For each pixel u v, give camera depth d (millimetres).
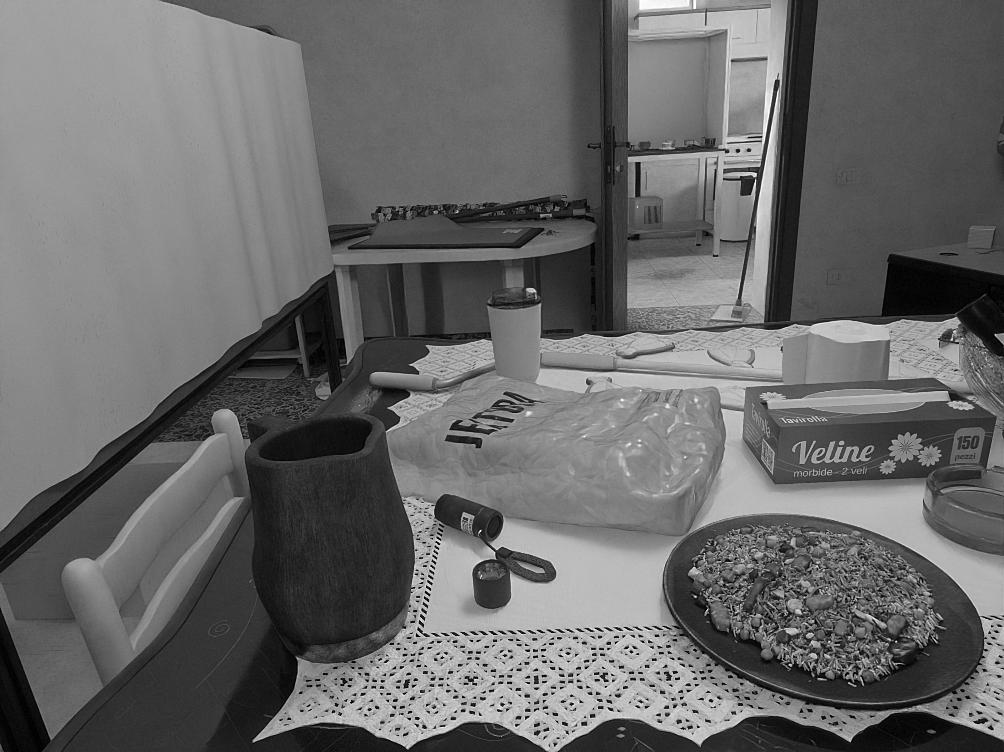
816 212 3595
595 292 3445
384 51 3417
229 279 1427
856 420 758
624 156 3308
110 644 680
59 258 919
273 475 499
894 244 3634
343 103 3510
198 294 1282
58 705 1287
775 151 3824
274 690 535
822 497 747
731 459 838
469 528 700
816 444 760
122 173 1074
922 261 2567
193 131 1302
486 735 485
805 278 3716
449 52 3406
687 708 495
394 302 3725
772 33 3800
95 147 1010
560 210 3304
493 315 1058
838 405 814
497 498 748
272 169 1676
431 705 510
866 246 3644
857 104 3408
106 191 1031
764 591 565
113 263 1032
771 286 3764
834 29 3298
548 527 723
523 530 720
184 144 1268
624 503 679
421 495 791
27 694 857
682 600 581
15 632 1488
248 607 630
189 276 1254
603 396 878
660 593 614
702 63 5866
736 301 4195
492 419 872
